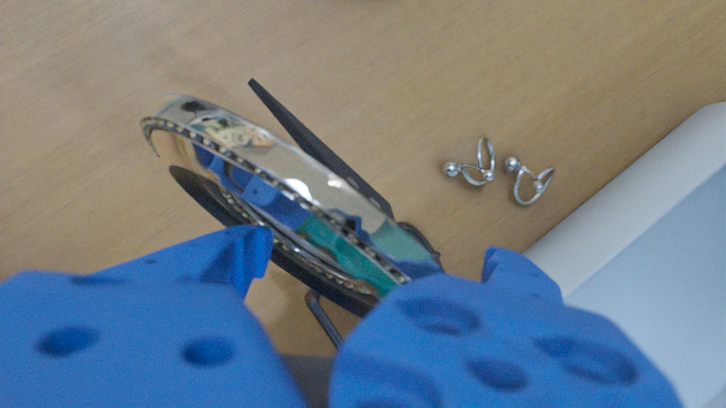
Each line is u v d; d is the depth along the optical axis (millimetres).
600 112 227
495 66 209
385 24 194
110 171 174
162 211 181
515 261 93
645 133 236
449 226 214
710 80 242
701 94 241
